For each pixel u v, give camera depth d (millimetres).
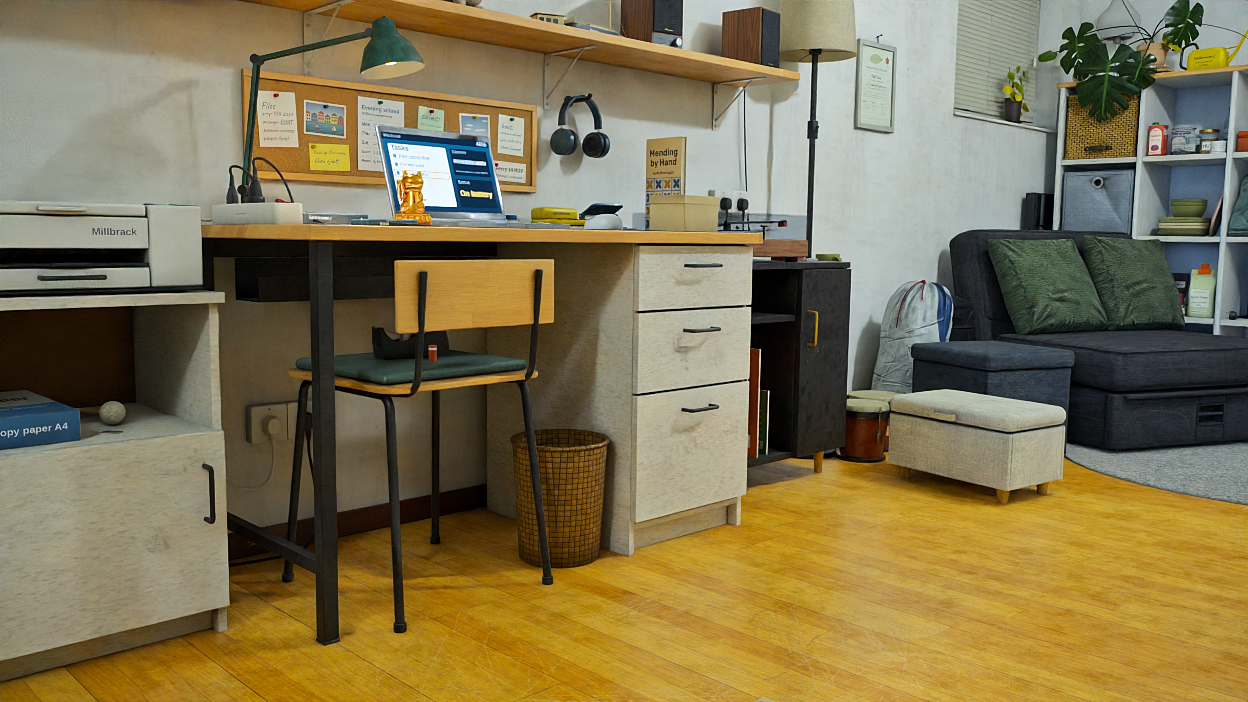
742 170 3390
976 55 4621
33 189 1946
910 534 2540
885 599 2076
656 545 2422
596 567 2255
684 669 1727
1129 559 2361
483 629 1891
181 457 1768
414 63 2139
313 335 1758
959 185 4402
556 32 2482
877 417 3323
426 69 2520
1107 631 1920
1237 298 4527
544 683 1665
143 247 1719
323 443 1770
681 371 2375
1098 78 4596
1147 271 4199
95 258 1930
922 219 4214
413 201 2029
